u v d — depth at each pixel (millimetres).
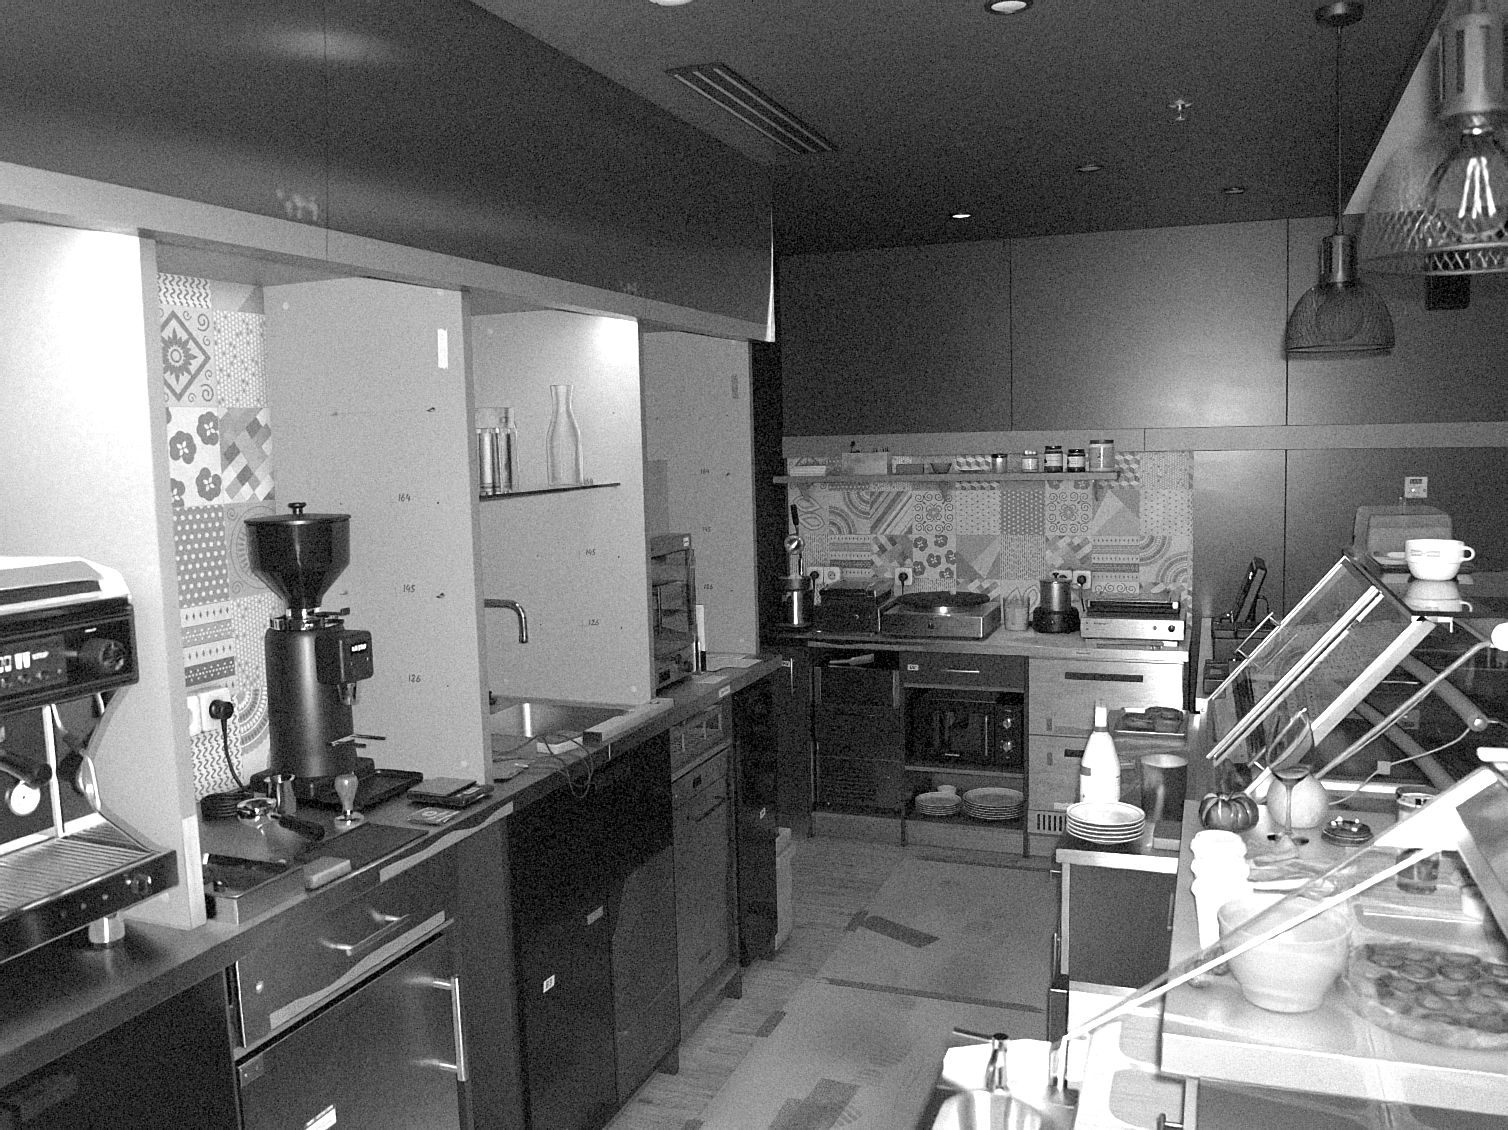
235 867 1895
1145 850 2399
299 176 1833
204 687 2406
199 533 2390
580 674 3258
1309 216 4732
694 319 3258
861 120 3185
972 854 4985
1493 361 4561
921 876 4747
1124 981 2410
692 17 2364
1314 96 2995
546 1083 2603
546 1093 2604
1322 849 2015
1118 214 4648
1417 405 4676
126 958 1643
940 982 3811
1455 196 1050
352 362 2476
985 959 3969
